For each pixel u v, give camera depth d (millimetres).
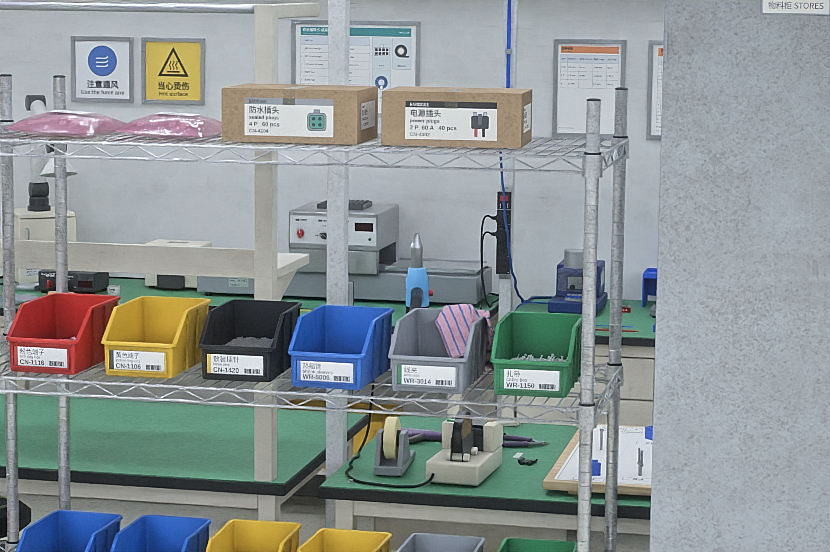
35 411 5137
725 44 3615
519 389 3850
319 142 3904
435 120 3868
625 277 7063
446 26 7078
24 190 7486
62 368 4010
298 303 4143
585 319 3741
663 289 3696
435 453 4729
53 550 4287
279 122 3913
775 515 3707
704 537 3740
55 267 4514
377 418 7216
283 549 4087
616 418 4175
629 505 4279
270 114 3914
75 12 7354
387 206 7047
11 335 4045
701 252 3672
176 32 7285
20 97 7441
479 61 7070
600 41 6962
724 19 3610
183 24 7276
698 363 3700
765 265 3652
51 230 7231
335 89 3909
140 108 7351
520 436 4856
